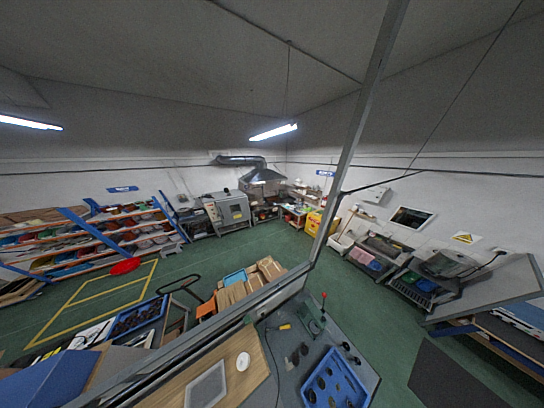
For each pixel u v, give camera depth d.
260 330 0.986
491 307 0.954
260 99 1.926
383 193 1.724
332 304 1.651
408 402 0.993
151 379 0.610
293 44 0.981
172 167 2.339
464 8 0.754
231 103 2.056
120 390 0.515
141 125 1.880
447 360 1.190
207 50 1.025
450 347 1.271
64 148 1.643
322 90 1.685
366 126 1.730
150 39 0.922
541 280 0.828
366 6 0.736
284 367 0.812
